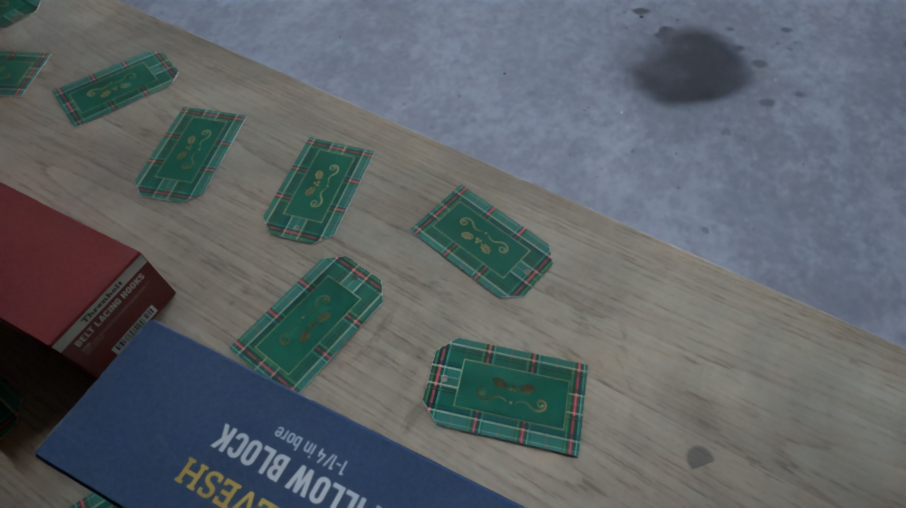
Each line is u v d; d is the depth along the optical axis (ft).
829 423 0.964
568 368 1.011
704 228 1.875
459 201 1.217
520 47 2.383
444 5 2.542
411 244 1.159
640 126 2.132
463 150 2.059
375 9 2.522
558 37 2.422
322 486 0.603
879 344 1.044
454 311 1.076
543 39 2.414
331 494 0.599
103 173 1.257
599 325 1.062
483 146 2.071
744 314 1.077
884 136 2.113
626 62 2.335
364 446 0.626
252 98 1.393
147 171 1.257
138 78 1.425
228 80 1.428
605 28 2.458
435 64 2.320
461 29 2.447
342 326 1.053
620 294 1.098
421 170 1.269
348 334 1.044
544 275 1.121
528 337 1.047
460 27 2.455
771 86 2.260
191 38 1.519
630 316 1.072
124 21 1.558
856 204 1.935
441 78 2.273
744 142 2.091
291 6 2.530
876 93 2.242
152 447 0.624
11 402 0.970
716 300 1.093
